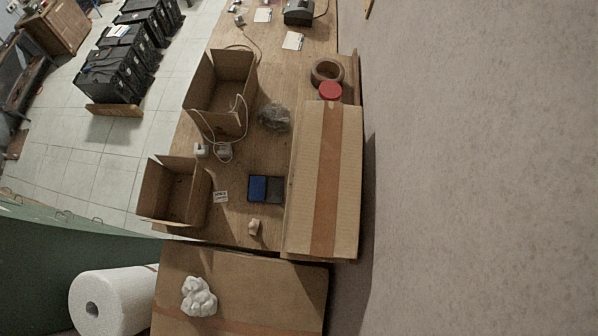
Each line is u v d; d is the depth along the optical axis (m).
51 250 0.617
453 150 0.255
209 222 0.931
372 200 0.536
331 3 1.453
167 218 0.920
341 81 0.718
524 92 0.146
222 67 1.073
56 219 0.840
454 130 0.255
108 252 0.987
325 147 0.522
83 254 0.802
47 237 0.604
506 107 0.169
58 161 1.830
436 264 0.254
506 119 0.169
